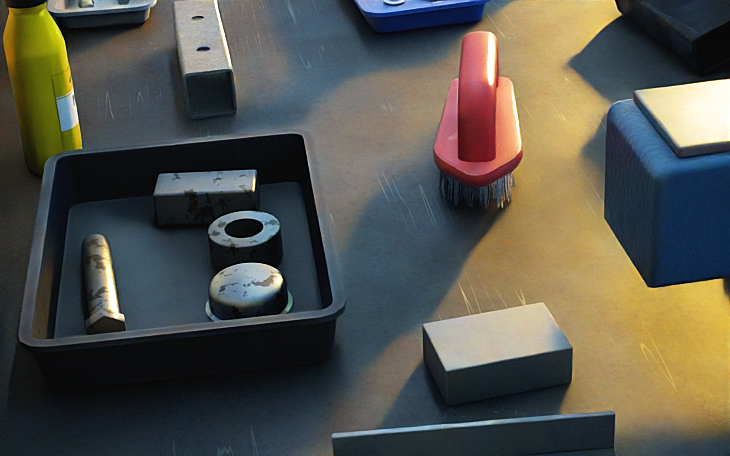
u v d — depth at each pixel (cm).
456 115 107.2
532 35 128.7
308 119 116.2
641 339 87.5
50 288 92.4
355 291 93.8
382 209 102.9
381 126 114.4
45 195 98.8
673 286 92.4
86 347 83.3
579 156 108.4
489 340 83.8
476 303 91.9
